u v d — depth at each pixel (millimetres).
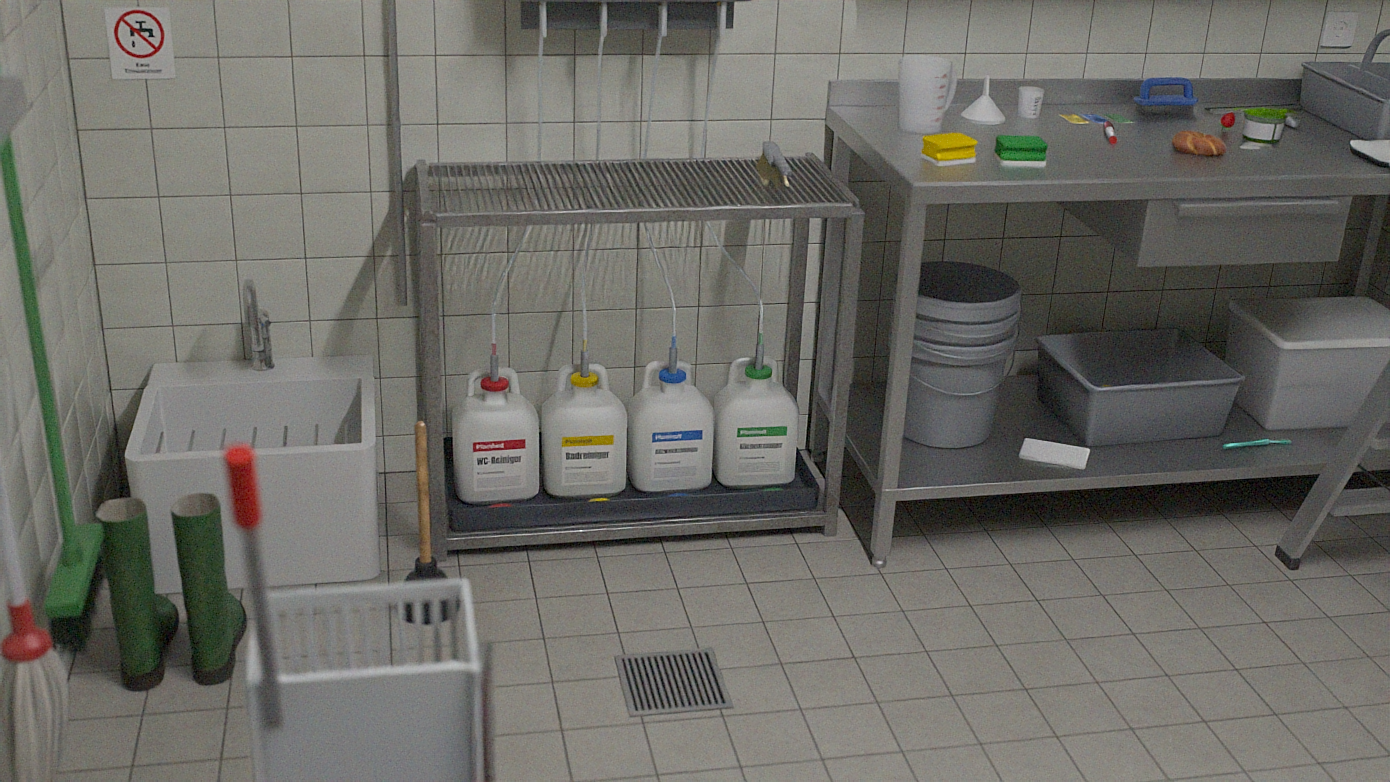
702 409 3491
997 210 3747
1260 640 3193
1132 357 3816
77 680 2912
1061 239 3815
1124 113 3585
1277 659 3130
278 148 3349
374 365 3605
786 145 3572
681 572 3358
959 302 3618
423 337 3556
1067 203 3498
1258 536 3600
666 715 2886
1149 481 3444
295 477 3137
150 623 2851
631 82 3439
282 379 3435
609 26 3248
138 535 2761
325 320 3537
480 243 3529
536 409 3734
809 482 3581
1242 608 3306
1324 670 3100
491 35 3335
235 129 3314
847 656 3086
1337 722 2939
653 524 3430
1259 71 3726
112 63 3203
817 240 3689
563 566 3362
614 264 3614
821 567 3399
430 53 3326
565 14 3220
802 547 3476
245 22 3224
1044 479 3391
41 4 2952
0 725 2408
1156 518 3664
